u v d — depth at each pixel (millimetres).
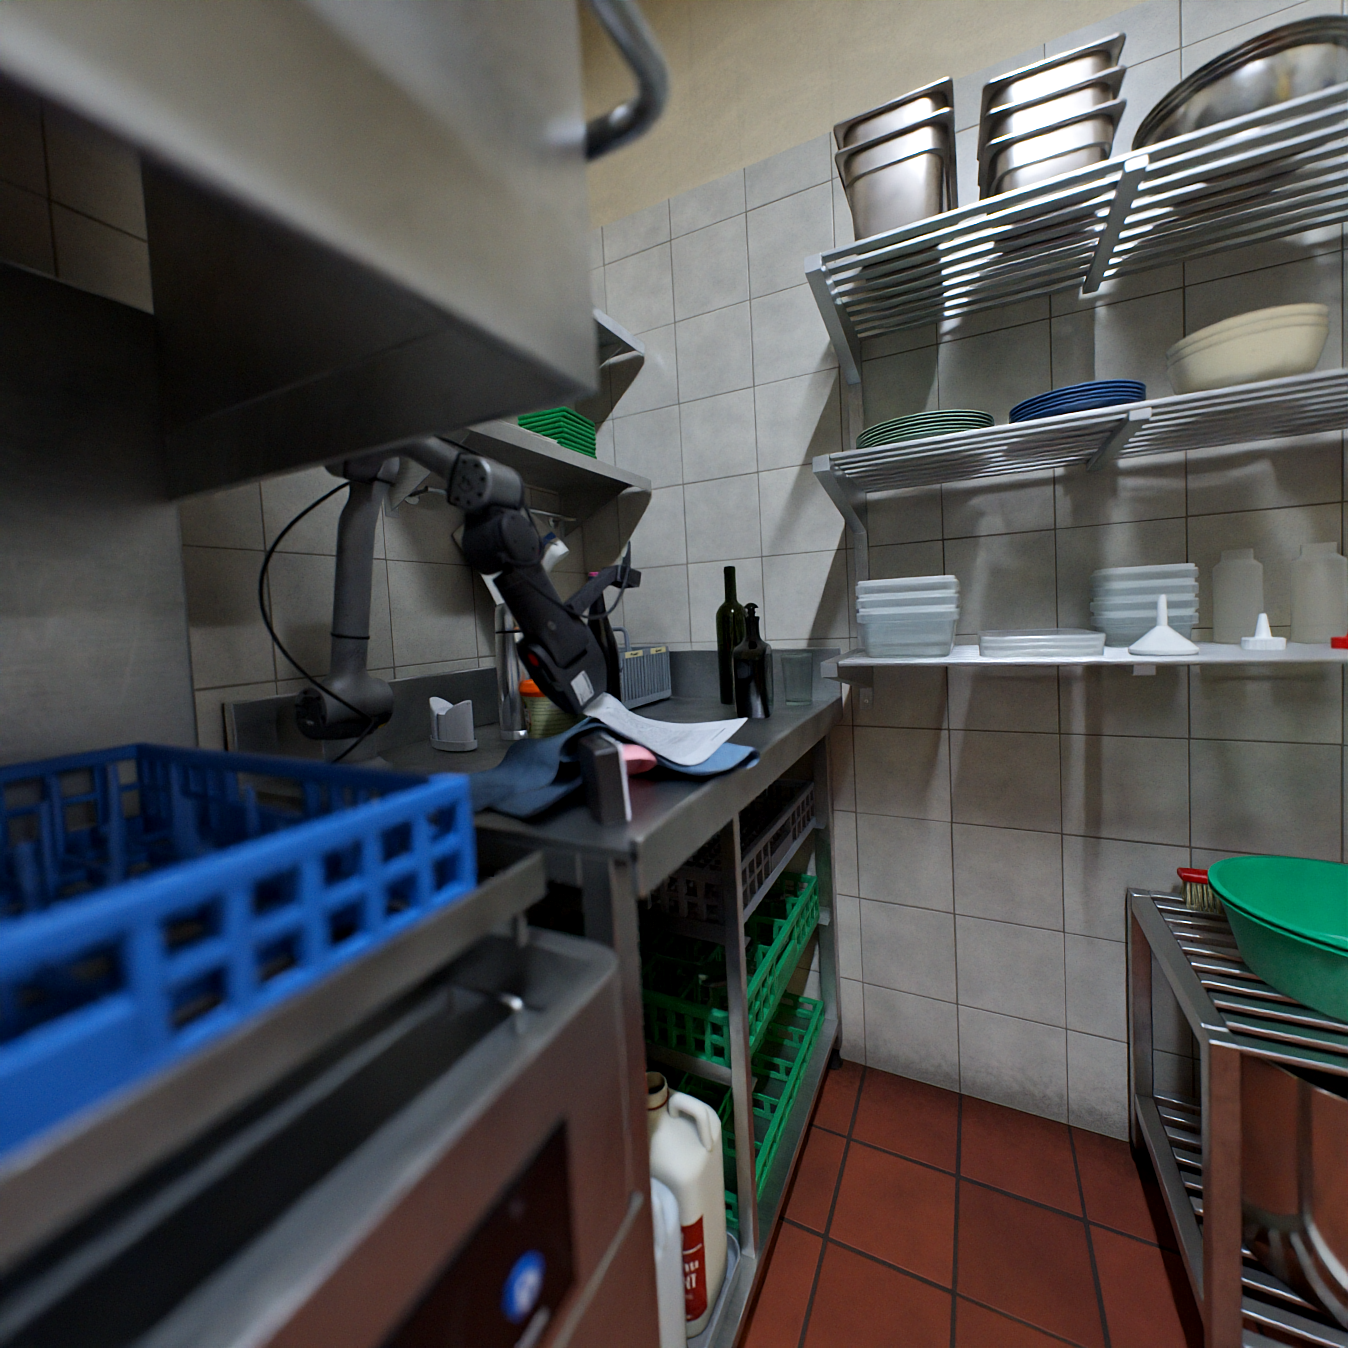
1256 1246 789
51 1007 316
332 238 259
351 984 326
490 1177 327
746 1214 841
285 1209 328
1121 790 1087
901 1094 1252
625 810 584
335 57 262
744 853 927
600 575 797
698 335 1404
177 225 668
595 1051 417
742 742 925
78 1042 236
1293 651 772
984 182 919
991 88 846
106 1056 243
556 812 631
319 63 255
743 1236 846
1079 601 1097
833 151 1241
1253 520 981
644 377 1477
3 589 594
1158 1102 1092
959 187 1142
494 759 894
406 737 1041
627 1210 449
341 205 263
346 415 559
